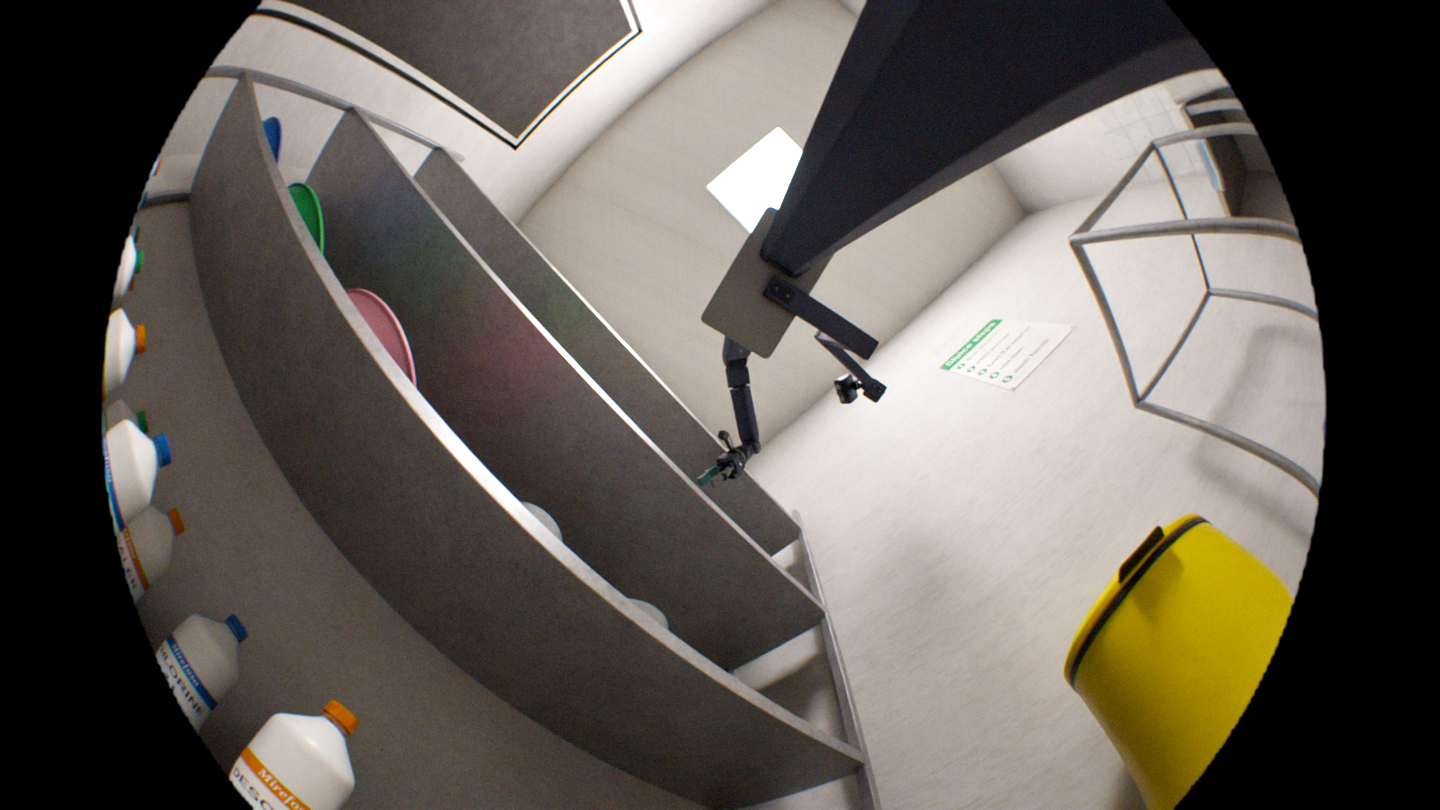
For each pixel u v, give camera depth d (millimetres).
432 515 359
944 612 670
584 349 1107
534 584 372
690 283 2225
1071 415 750
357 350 311
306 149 660
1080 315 945
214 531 226
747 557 808
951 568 745
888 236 2071
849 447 1583
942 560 783
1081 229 435
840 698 611
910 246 2075
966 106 96
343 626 336
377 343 328
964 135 111
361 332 314
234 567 233
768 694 820
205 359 295
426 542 371
